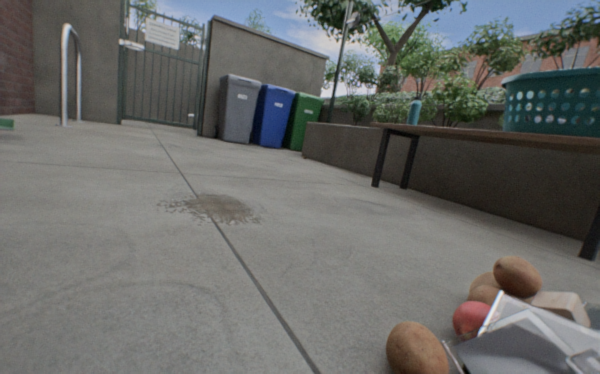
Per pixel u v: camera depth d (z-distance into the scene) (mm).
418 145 2180
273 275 555
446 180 1975
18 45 2709
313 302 488
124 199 846
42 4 3041
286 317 436
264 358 352
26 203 695
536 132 1209
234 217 852
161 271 502
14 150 1232
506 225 1448
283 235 777
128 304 405
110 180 1023
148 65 5212
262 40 4277
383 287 583
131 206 798
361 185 1978
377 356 388
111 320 370
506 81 1296
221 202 985
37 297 388
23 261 463
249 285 506
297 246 718
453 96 2380
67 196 790
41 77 3185
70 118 3350
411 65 3861
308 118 4351
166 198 926
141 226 676
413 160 2125
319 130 3348
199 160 1845
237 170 1711
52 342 323
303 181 1725
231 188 1221
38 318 353
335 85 3580
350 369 358
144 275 482
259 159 2487
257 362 344
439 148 2029
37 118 2713
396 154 2358
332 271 615
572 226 1404
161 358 326
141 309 400
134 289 441
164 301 425
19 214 629
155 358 325
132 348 333
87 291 418
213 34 3928
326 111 4432
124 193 902
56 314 364
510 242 1122
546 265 910
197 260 562
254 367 336
